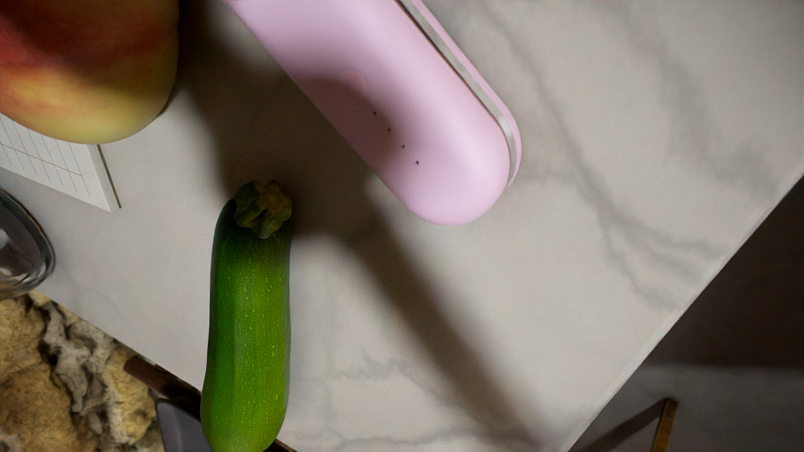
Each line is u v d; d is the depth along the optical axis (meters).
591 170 0.187
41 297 0.718
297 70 0.189
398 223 0.241
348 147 0.230
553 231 0.207
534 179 0.198
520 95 0.184
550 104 0.181
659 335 0.212
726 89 0.157
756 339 1.143
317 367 0.340
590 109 0.176
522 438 0.284
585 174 0.189
